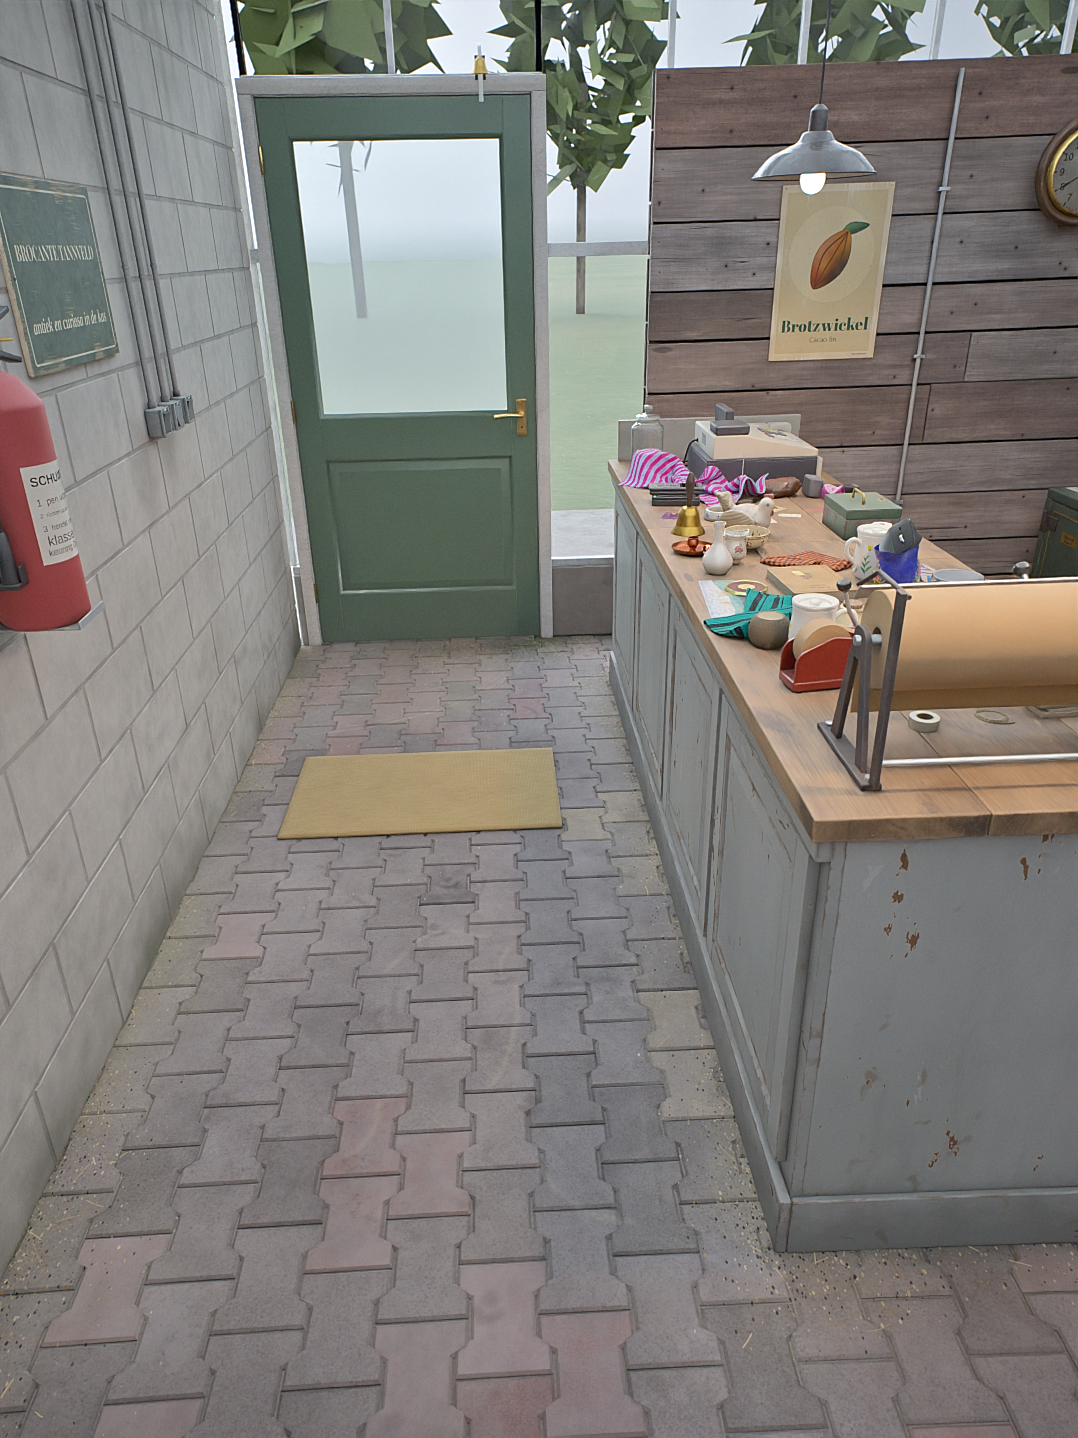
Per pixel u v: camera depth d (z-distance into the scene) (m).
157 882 2.659
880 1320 1.717
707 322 3.731
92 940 2.240
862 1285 1.772
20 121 2.072
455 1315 1.738
